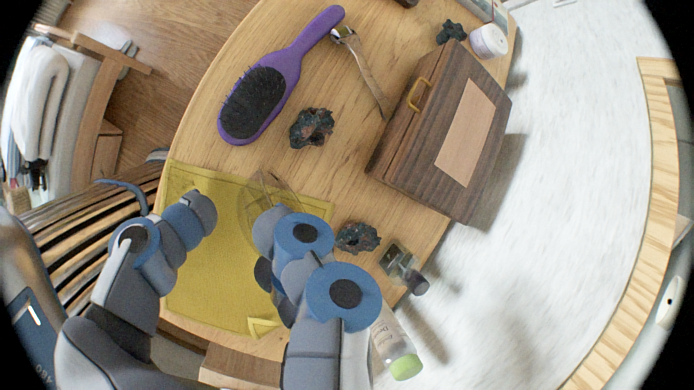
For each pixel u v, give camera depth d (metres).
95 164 0.602
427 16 0.239
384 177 0.209
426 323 0.280
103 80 0.430
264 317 0.286
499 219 0.255
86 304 0.153
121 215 0.332
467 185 0.218
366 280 0.059
